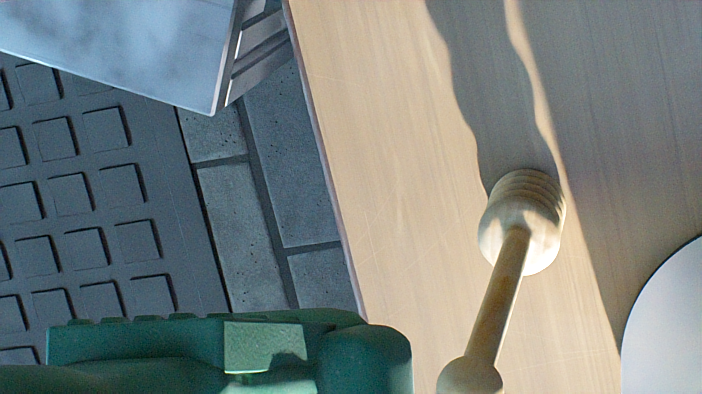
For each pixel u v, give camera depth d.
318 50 0.306
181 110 1.151
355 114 0.308
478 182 0.304
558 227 0.276
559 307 0.307
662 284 0.281
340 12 0.303
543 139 0.298
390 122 0.306
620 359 0.306
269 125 1.133
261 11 0.554
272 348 0.123
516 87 0.296
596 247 0.301
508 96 0.297
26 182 1.211
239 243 1.169
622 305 0.302
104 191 1.190
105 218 1.201
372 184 0.311
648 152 0.292
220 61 0.512
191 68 0.516
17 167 1.213
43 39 0.530
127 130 1.173
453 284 0.312
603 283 0.302
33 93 1.184
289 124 1.128
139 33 0.518
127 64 0.522
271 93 1.125
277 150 1.137
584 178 0.297
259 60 0.570
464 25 0.296
